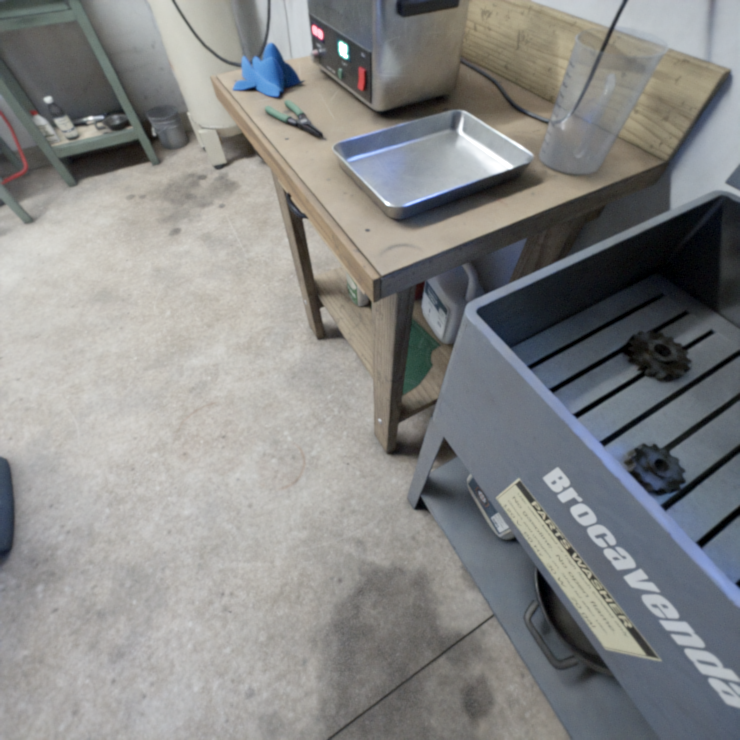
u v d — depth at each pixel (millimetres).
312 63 833
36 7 1583
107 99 2161
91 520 1106
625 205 687
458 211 520
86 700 880
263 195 2043
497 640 937
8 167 2166
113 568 1034
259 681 897
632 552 314
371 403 1317
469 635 943
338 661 917
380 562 1037
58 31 1882
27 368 1413
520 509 467
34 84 1975
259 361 1422
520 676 898
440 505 939
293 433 1255
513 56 737
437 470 989
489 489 529
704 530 402
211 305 1587
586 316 573
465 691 883
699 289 584
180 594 998
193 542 1070
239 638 944
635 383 506
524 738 838
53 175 2176
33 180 2148
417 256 468
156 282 1668
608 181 558
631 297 595
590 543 363
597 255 450
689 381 507
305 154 611
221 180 2130
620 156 598
